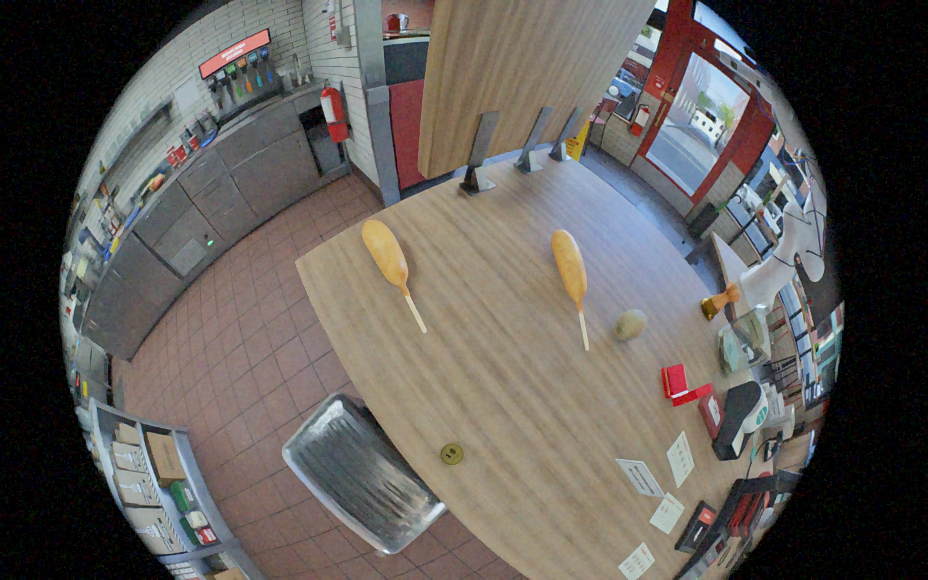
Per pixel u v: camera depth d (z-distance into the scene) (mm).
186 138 741
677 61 728
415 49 818
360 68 740
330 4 417
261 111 884
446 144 301
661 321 308
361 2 397
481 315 302
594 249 364
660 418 238
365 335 284
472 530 186
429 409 250
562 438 236
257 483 779
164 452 467
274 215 1622
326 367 1128
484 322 298
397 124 1167
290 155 1303
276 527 667
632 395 256
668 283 345
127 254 548
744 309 342
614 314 310
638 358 280
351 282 316
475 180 397
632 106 2193
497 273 331
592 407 251
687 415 234
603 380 267
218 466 753
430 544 750
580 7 110
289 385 1064
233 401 970
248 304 1255
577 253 304
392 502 404
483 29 141
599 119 1969
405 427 239
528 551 168
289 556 577
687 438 216
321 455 439
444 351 280
